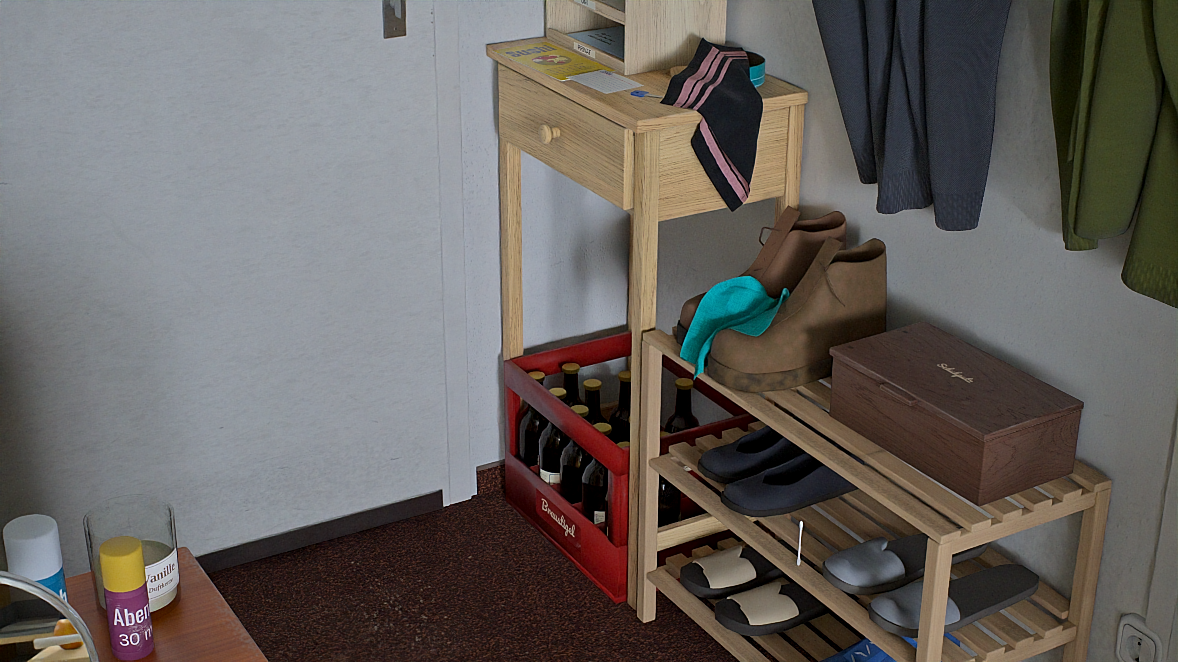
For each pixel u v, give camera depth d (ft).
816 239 8.677
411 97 9.471
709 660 9.221
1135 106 6.674
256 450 9.788
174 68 8.738
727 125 8.659
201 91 8.854
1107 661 7.874
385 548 10.221
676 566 9.448
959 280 8.214
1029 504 7.347
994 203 7.893
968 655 7.520
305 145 9.256
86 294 8.939
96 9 8.433
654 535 9.327
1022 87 7.584
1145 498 7.455
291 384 9.747
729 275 9.944
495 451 10.758
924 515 7.235
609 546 9.628
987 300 8.072
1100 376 7.538
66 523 9.356
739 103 8.667
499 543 10.279
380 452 10.219
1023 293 7.851
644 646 9.334
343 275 9.661
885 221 8.606
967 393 7.486
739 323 8.423
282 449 9.872
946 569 7.172
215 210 9.131
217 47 8.812
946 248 8.248
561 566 10.054
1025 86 7.567
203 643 4.772
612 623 9.530
